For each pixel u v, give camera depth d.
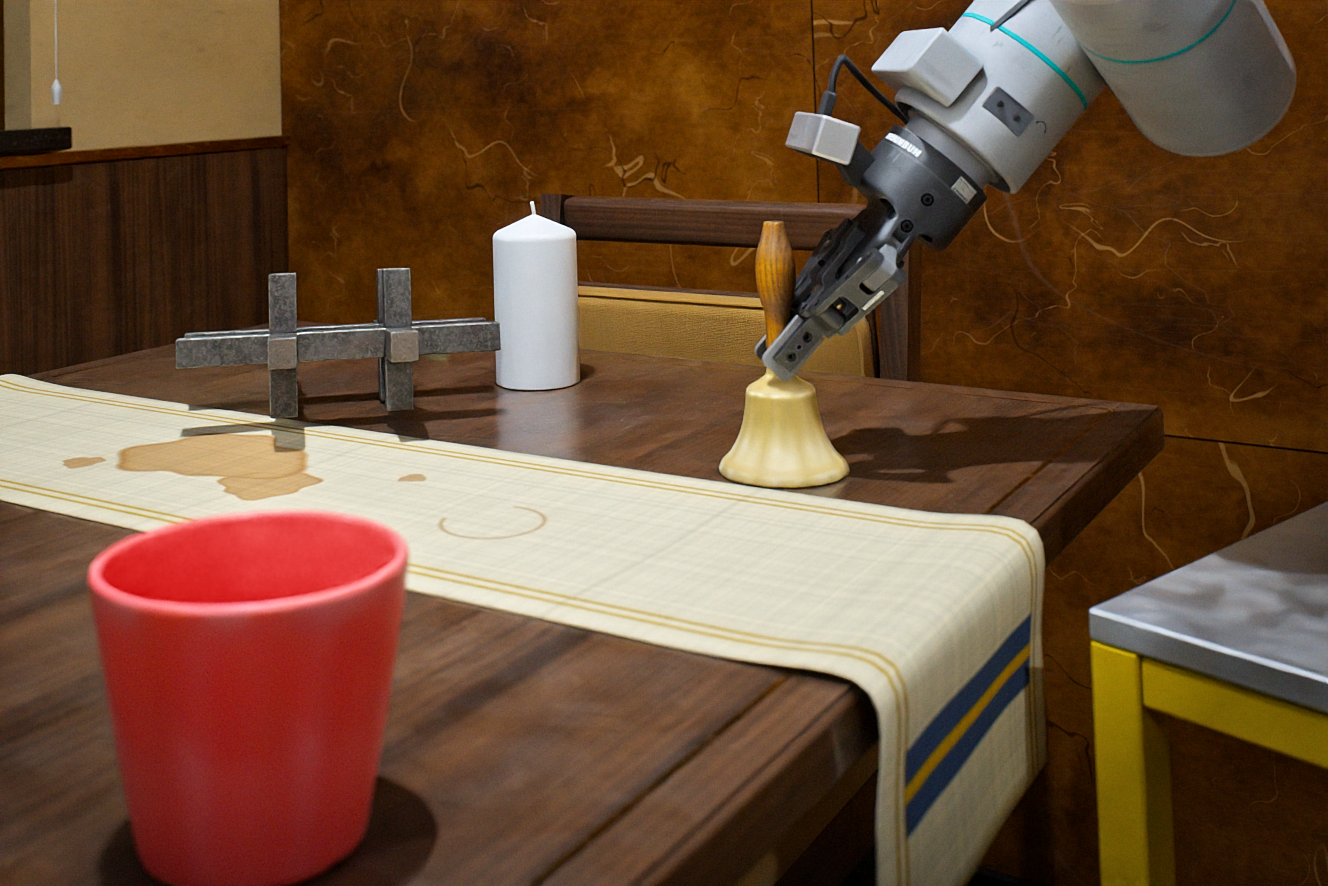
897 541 0.798
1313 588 0.773
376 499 0.905
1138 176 1.586
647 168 1.926
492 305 2.060
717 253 1.866
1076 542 1.613
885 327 1.355
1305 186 1.496
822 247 1.002
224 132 2.196
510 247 1.211
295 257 2.271
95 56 2.009
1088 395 1.610
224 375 1.298
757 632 0.676
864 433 1.036
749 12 1.849
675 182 1.902
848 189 1.770
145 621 0.466
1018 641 0.769
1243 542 0.848
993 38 0.930
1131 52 0.823
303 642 0.467
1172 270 1.565
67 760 0.570
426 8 2.138
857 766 1.162
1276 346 1.507
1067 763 1.613
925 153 0.929
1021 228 1.654
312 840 0.478
